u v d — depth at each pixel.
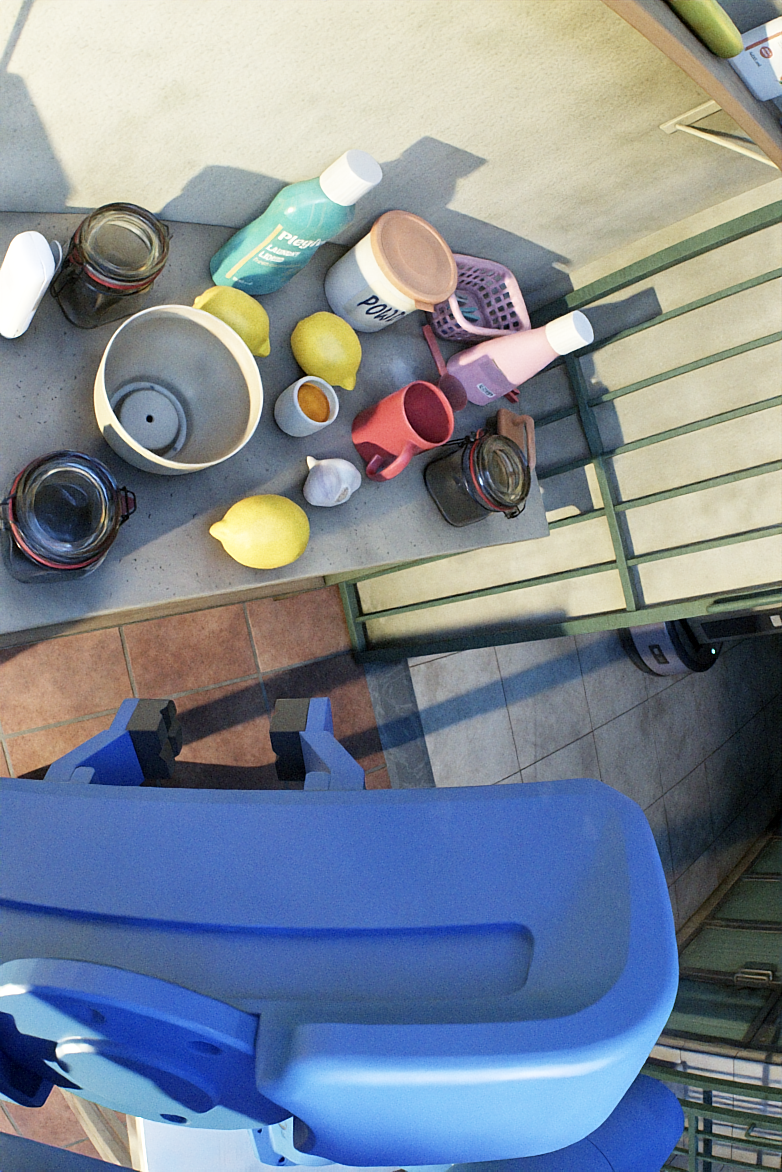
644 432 1.125
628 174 0.829
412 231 0.805
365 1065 0.081
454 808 0.140
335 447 0.833
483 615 1.457
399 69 0.558
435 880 0.124
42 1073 0.103
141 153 0.592
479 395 0.987
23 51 0.385
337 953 0.112
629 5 0.318
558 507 1.280
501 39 0.527
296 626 1.649
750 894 2.640
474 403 1.010
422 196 0.827
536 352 0.893
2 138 0.483
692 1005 1.998
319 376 0.791
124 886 0.120
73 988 0.085
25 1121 0.968
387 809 0.140
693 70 0.390
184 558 0.685
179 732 0.198
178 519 0.687
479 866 0.126
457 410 0.932
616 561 1.159
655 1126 0.388
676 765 2.697
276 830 0.135
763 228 0.870
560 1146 0.102
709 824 2.846
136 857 0.127
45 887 0.118
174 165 0.632
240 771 1.491
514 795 0.143
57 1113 1.020
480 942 0.113
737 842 3.033
